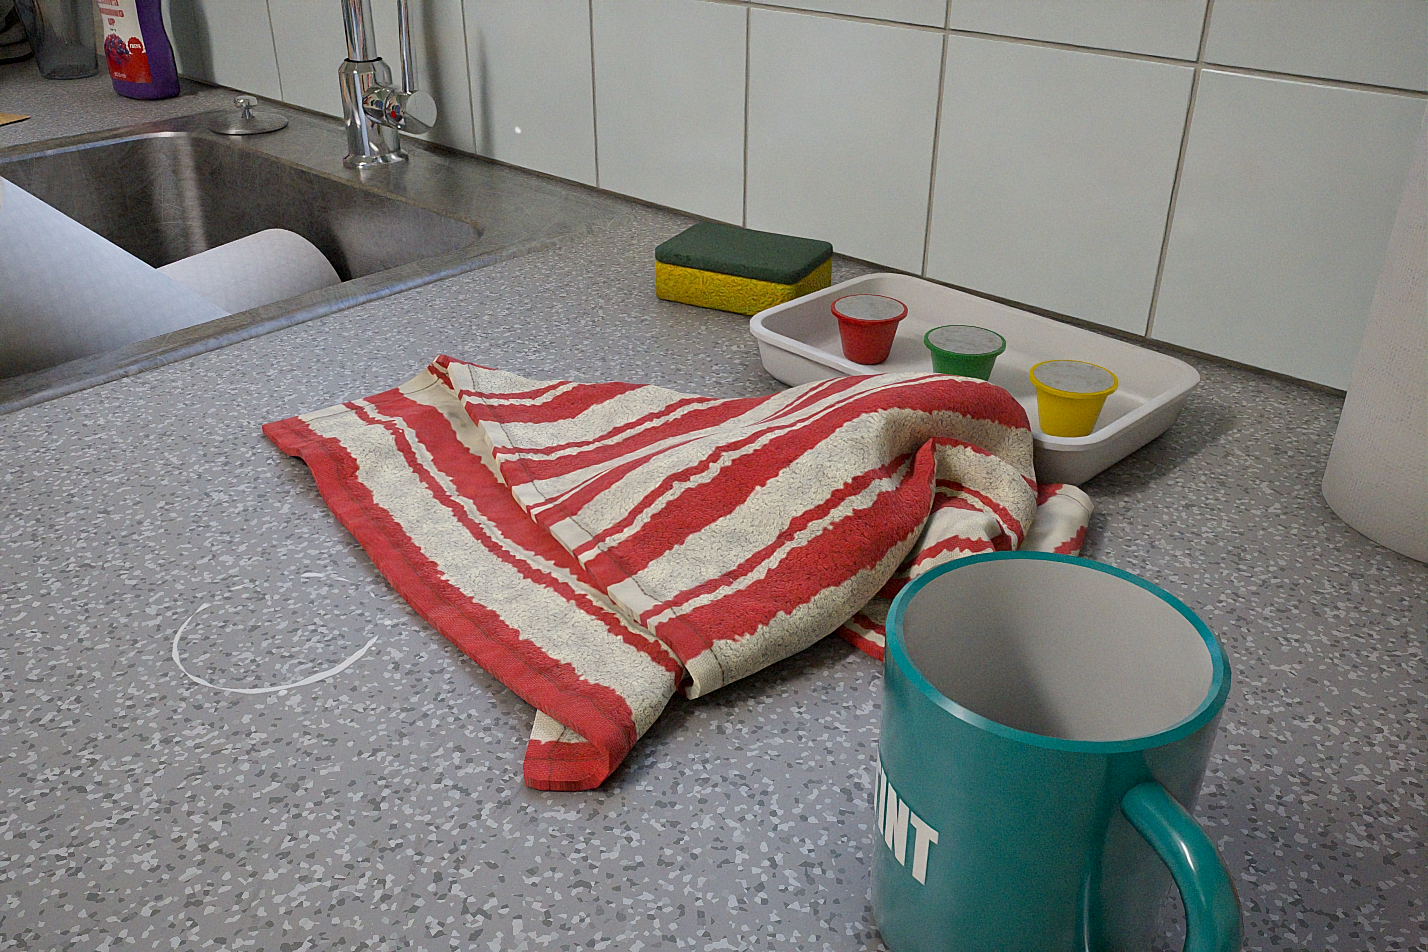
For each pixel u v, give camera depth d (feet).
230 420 1.983
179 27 4.268
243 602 1.535
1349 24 1.883
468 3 3.217
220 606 1.527
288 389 2.089
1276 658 1.453
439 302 2.457
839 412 1.593
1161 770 0.874
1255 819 1.221
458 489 1.763
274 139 3.584
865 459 1.519
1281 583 1.593
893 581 1.519
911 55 2.404
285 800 1.233
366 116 3.247
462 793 1.244
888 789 0.997
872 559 1.457
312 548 1.647
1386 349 1.623
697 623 1.378
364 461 1.806
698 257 2.395
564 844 1.184
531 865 1.160
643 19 2.833
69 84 4.280
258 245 3.244
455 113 3.418
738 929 1.097
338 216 3.284
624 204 3.065
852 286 2.290
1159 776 0.877
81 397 2.054
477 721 1.341
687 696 1.369
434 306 2.437
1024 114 2.290
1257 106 2.013
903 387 1.635
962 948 0.981
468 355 2.224
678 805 1.231
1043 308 2.410
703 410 1.898
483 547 1.625
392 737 1.317
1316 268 2.042
